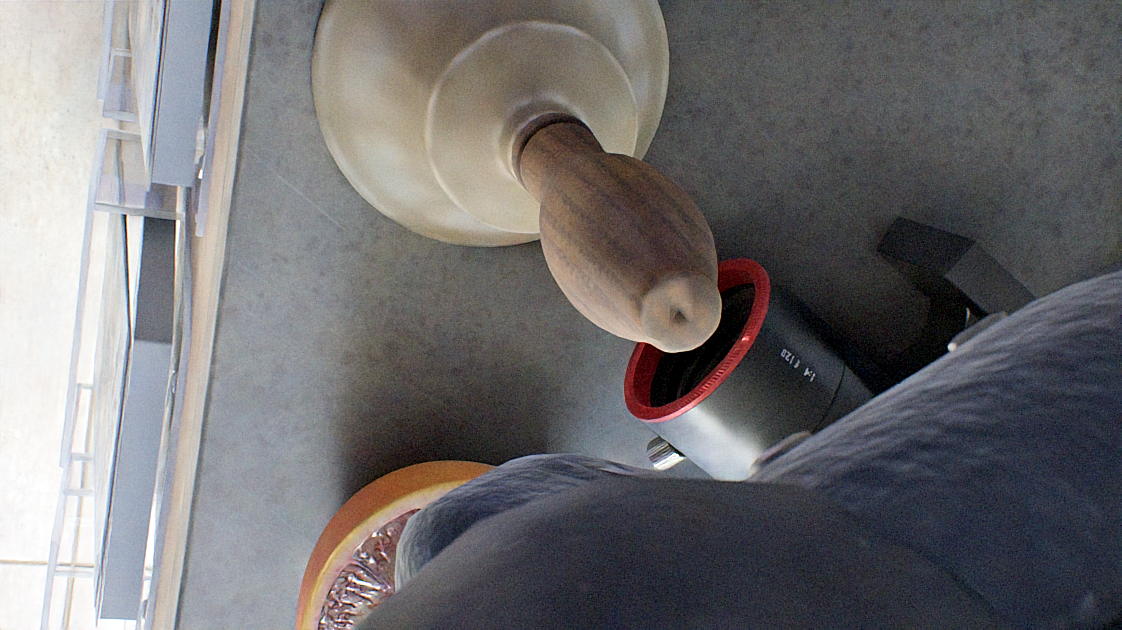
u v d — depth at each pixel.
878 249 0.421
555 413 0.425
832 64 0.408
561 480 0.094
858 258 0.427
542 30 0.336
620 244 0.253
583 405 0.426
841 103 0.412
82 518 1.377
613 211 0.259
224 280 0.396
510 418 0.423
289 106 0.384
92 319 1.322
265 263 0.396
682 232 0.254
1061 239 0.437
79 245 1.299
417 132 0.347
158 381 0.538
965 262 0.393
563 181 0.278
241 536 0.419
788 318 0.382
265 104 0.383
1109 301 0.051
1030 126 0.424
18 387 1.329
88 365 1.334
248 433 0.410
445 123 0.337
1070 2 0.415
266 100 0.383
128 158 1.284
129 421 0.541
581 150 0.300
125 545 0.555
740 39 0.401
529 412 0.423
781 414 0.379
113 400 0.572
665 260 0.247
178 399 0.523
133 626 0.755
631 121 0.345
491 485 0.094
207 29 0.503
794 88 0.408
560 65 0.335
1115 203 0.436
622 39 0.371
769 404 0.378
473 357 0.415
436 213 0.386
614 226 0.256
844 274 0.428
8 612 1.393
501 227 0.348
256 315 0.400
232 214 0.391
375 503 0.380
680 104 0.403
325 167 0.391
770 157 0.413
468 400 0.419
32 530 1.372
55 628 1.406
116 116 0.612
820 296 0.429
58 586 1.394
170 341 0.535
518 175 0.321
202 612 0.424
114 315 0.617
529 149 0.314
